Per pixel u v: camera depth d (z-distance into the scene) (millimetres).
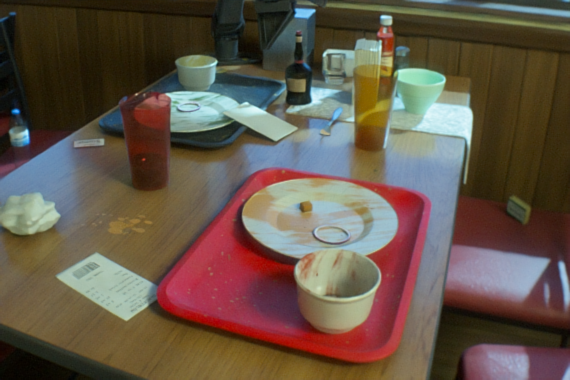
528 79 1529
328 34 1725
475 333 1643
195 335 684
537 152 1579
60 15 2093
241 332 663
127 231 898
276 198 943
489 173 1657
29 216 859
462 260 1211
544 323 1058
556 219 1335
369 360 612
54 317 713
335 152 1138
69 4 2052
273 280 775
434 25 1579
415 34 1614
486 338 1619
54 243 867
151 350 661
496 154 1631
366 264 701
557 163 1564
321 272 728
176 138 1168
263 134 1196
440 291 740
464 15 1553
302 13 1575
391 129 1232
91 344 669
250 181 1000
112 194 1004
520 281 1130
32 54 2206
